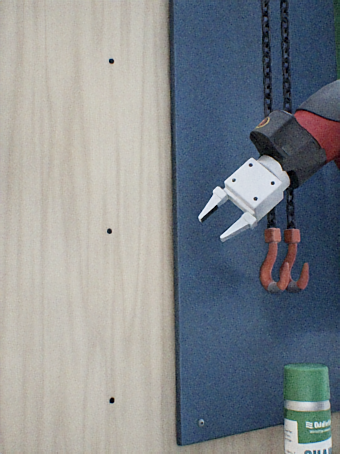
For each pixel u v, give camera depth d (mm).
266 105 1132
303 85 1285
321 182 1300
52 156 958
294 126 939
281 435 1209
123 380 1008
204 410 1083
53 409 934
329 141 947
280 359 1199
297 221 1250
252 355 1157
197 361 1080
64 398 945
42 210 942
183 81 1099
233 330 1133
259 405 1160
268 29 1150
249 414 1144
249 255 1167
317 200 1289
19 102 931
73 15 994
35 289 928
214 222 1122
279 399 1191
